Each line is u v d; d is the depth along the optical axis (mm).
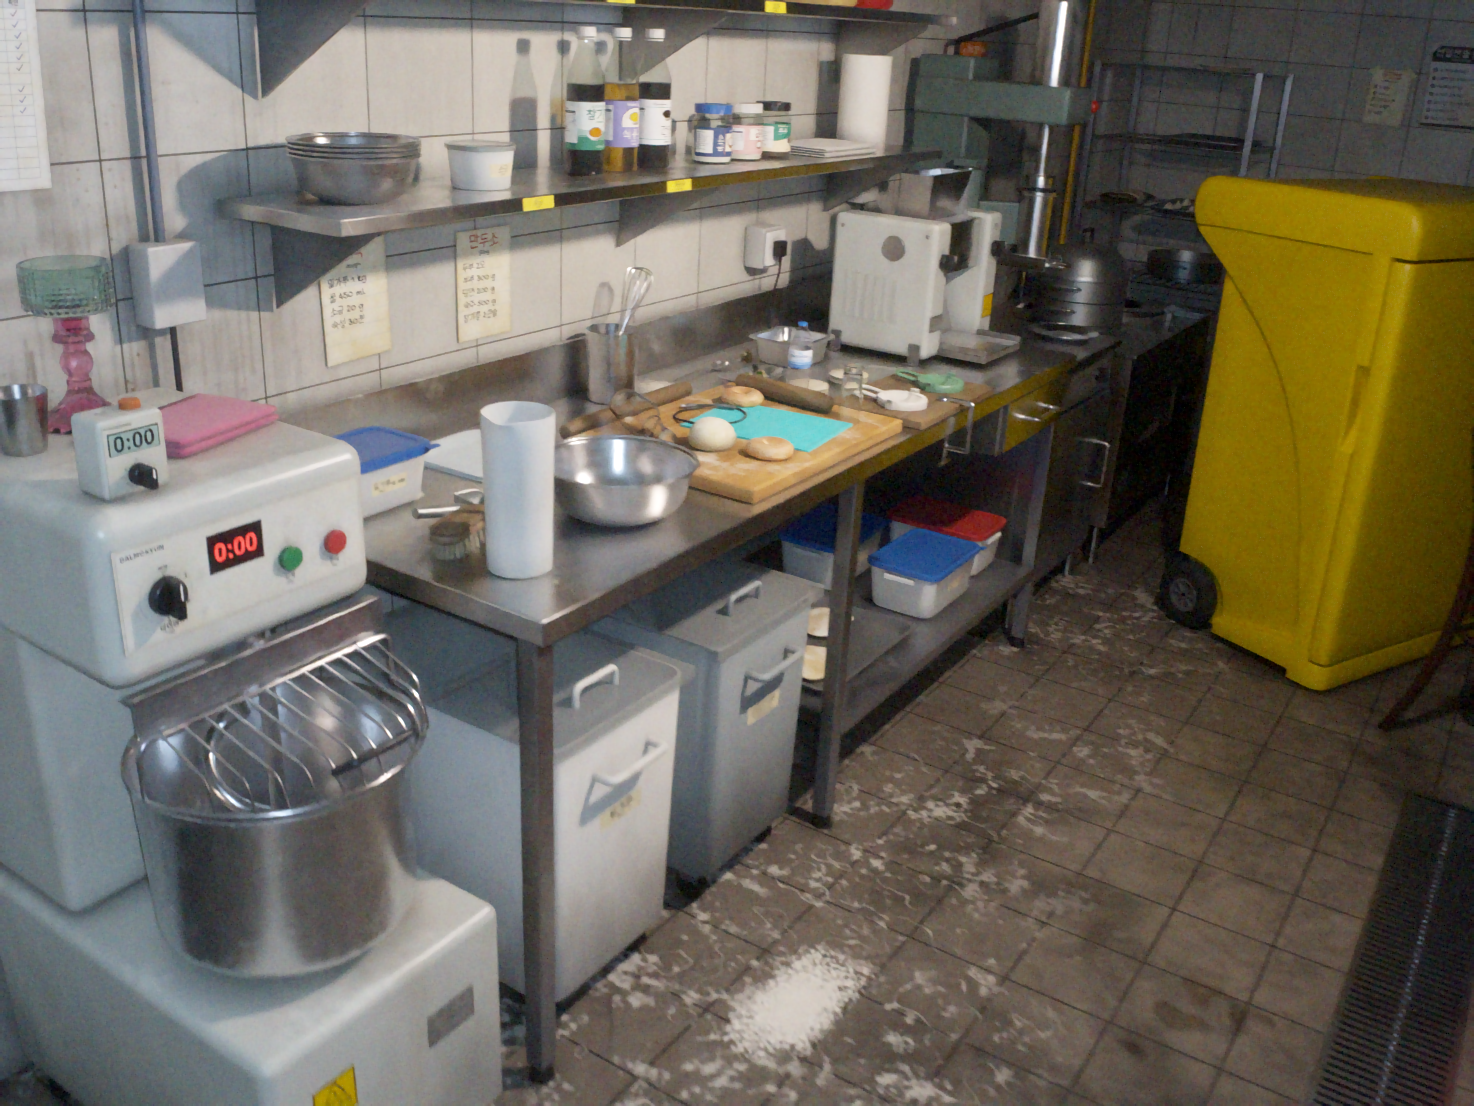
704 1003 2291
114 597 1440
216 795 1692
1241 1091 2142
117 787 1760
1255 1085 2156
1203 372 5191
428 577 1865
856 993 2333
